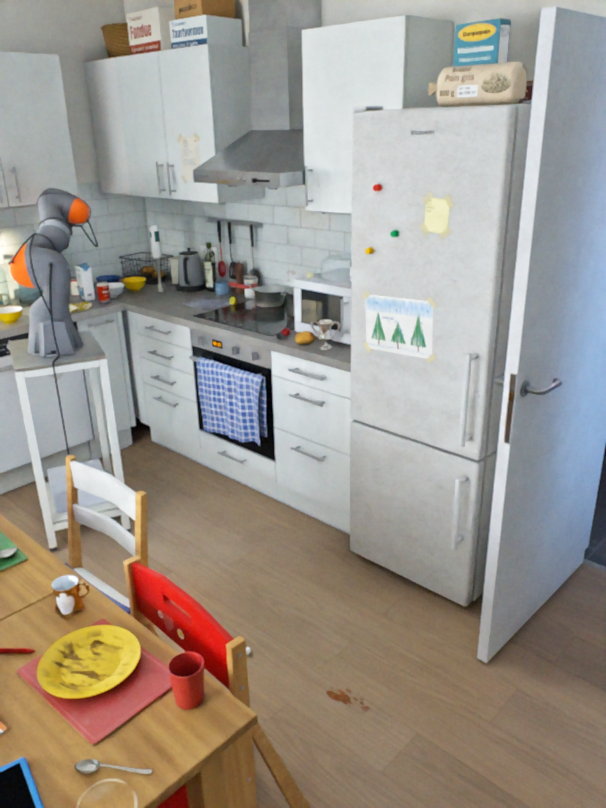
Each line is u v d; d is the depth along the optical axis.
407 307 2.419
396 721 2.210
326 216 3.413
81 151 4.027
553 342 2.135
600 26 1.828
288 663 2.459
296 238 3.597
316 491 3.200
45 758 1.232
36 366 2.829
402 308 2.435
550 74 1.701
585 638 2.545
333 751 2.110
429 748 2.112
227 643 1.427
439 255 2.268
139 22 3.524
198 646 1.551
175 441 4.057
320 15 3.081
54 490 3.172
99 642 1.488
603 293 2.336
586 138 1.938
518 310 1.942
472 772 2.031
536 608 2.669
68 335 2.968
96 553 3.125
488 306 2.200
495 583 2.295
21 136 3.435
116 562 3.057
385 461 2.717
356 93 2.696
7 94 3.337
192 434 3.788
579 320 2.242
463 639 2.554
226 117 3.352
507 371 2.024
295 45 3.011
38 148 3.512
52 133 3.546
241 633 2.611
